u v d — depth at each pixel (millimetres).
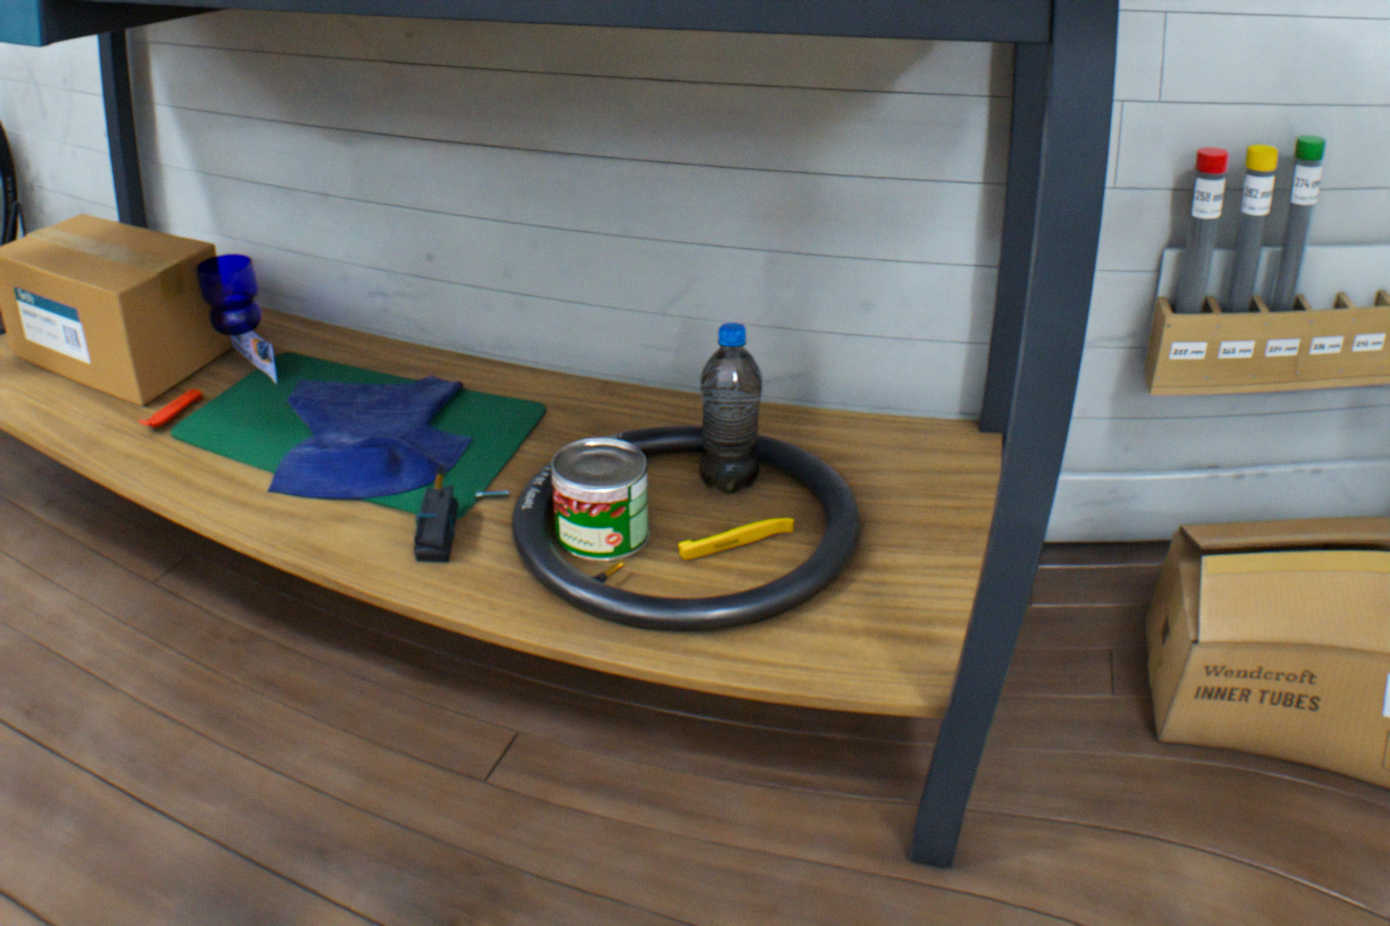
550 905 618
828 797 739
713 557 900
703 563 890
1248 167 1001
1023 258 1083
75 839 648
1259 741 709
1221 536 852
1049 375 575
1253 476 1054
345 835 672
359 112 1404
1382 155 985
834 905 614
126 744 739
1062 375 573
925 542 902
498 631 772
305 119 1437
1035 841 656
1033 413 581
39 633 866
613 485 886
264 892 615
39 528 1062
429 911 608
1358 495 1004
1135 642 907
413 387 1236
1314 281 1012
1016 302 1090
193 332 1232
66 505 1133
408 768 768
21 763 709
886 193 1187
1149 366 1063
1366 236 998
